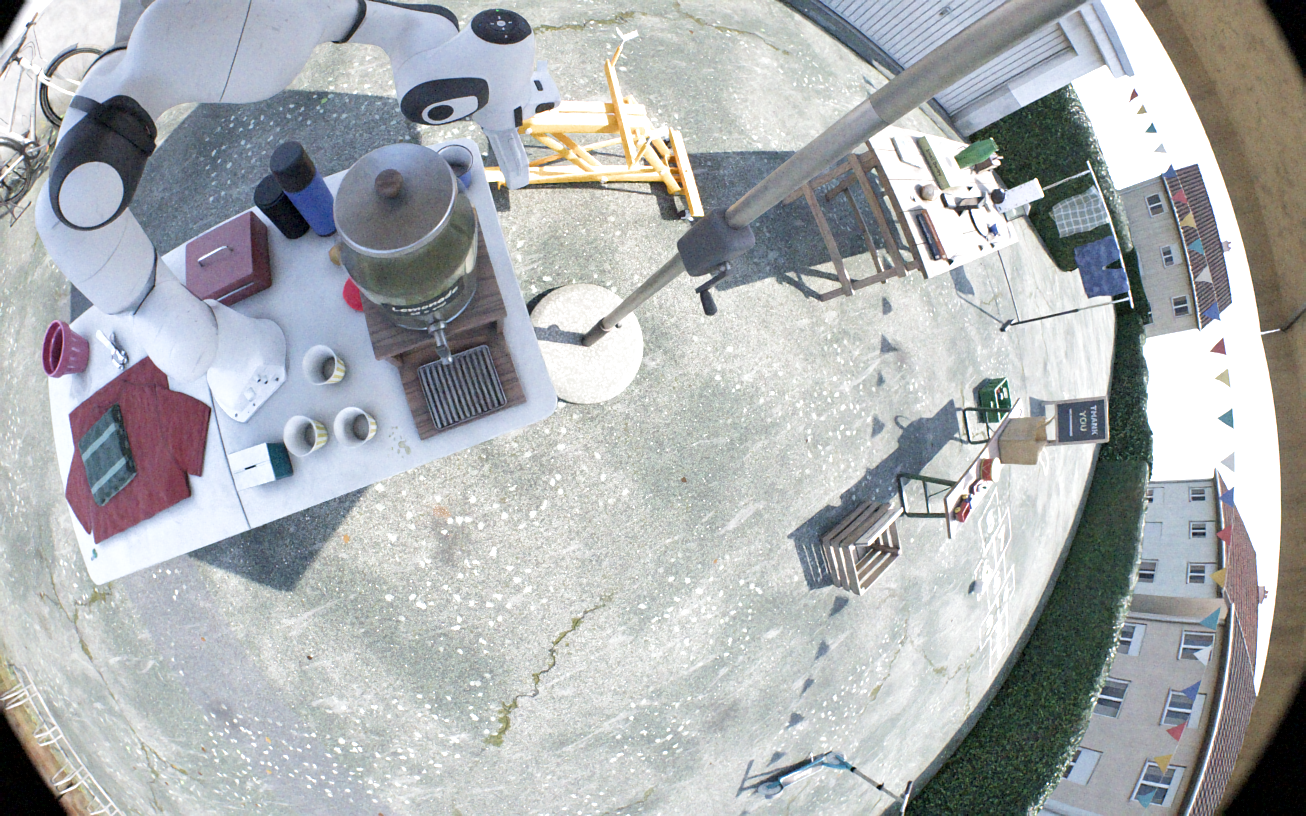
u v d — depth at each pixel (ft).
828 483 6.634
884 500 7.183
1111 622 8.129
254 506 1.868
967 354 9.145
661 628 5.263
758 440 6.172
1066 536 13.588
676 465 5.631
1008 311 10.991
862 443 7.055
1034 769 5.357
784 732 5.831
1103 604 9.297
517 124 1.635
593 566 5.045
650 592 5.276
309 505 2.046
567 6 5.894
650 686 5.079
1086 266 7.325
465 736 4.004
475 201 2.679
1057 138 9.427
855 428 7.016
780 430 6.349
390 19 0.985
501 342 2.616
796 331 6.704
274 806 2.237
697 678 5.357
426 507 4.390
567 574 4.909
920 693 7.526
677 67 6.584
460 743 3.951
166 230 3.050
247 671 2.918
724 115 6.802
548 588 4.795
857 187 8.024
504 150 1.731
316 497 2.071
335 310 2.249
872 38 10.155
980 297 9.986
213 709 2.398
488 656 4.366
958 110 11.349
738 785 5.351
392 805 3.234
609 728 4.757
